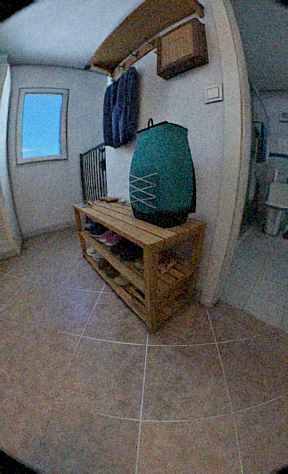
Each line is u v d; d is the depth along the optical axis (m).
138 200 0.567
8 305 0.615
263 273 1.013
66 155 1.616
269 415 0.199
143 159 0.523
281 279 0.919
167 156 0.442
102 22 0.455
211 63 0.358
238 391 0.329
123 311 0.731
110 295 0.836
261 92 1.466
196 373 0.428
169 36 0.336
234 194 0.511
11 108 0.877
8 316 0.546
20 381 0.276
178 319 0.690
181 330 0.628
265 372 0.369
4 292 0.700
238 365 0.431
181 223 0.583
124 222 0.607
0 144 0.784
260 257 1.246
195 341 0.568
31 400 0.227
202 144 0.551
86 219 2.104
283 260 1.172
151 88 0.620
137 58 0.570
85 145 1.757
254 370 0.392
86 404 0.288
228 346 0.524
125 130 0.788
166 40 0.358
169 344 0.560
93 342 0.543
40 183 1.520
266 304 0.722
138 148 0.543
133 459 0.126
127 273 0.646
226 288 0.892
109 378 0.402
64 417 0.218
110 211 0.796
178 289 0.747
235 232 0.601
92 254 1.140
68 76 1.132
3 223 0.983
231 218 0.547
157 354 0.515
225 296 0.826
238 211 0.552
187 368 0.452
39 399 0.245
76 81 1.242
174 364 0.471
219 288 0.711
